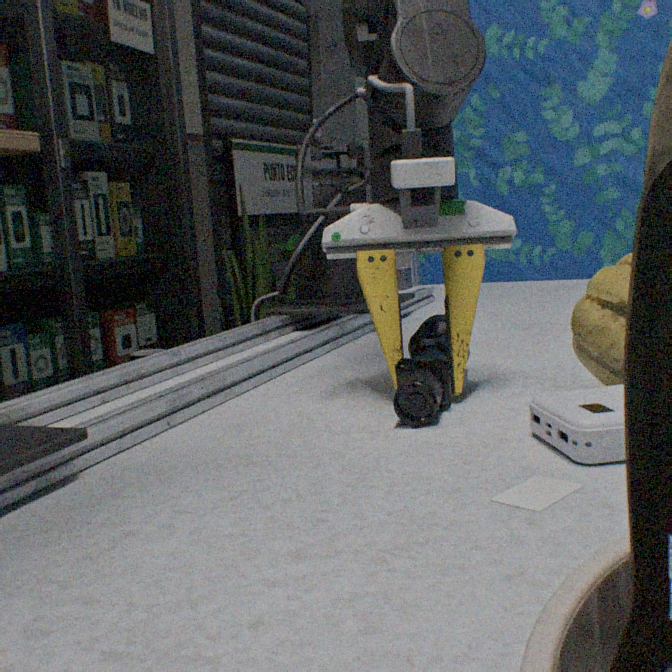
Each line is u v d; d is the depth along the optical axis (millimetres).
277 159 3061
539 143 1261
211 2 2722
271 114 3103
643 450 115
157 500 385
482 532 320
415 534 323
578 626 153
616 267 490
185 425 525
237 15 2885
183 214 2514
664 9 1169
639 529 122
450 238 544
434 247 546
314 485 390
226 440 481
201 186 2591
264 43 3076
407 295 969
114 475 429
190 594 285
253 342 826
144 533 345
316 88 875
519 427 465
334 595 276
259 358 638
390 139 541
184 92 2507
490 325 860
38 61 1953
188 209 2518
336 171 894
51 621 273
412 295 982
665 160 85
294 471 414
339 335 798
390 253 541
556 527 320
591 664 160
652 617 157
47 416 550
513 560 294
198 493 391
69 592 294
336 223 544
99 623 269
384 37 525
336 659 237
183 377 690
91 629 265
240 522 349
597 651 163
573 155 1245
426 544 313
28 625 271
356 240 540
